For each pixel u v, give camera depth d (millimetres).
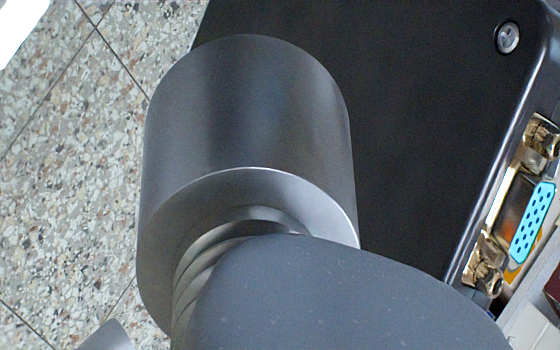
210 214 134
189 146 135
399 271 118
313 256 114
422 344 111
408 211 224
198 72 142
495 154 213
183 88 142
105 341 287
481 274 220
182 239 137
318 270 113
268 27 261
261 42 144
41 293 1527
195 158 133
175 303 135
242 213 133
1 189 1423
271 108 137
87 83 1450
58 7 1380
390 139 230
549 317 2022
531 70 210
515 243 217
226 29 271
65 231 1515
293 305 108
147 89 1518
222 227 132
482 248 220
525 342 1917
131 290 1634
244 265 109
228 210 133
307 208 134
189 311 129
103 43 1444
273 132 134
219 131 134
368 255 118
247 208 133
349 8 244
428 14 229
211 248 131
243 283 108
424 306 115
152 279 141
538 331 1914
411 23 232
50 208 1485
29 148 1428
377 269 116
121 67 1476
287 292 109
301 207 134
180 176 133
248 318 105
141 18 1468
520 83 211
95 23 1424
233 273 108
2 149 1402
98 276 1583
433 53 227
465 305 117
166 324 146
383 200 229
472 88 219
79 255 1546
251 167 130
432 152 223
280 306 107
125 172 1546
